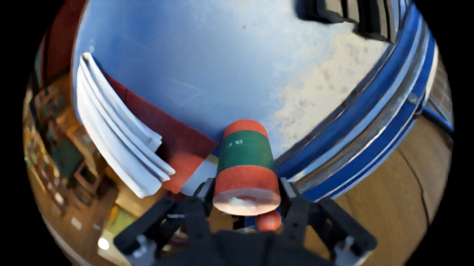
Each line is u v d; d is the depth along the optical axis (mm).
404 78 98
